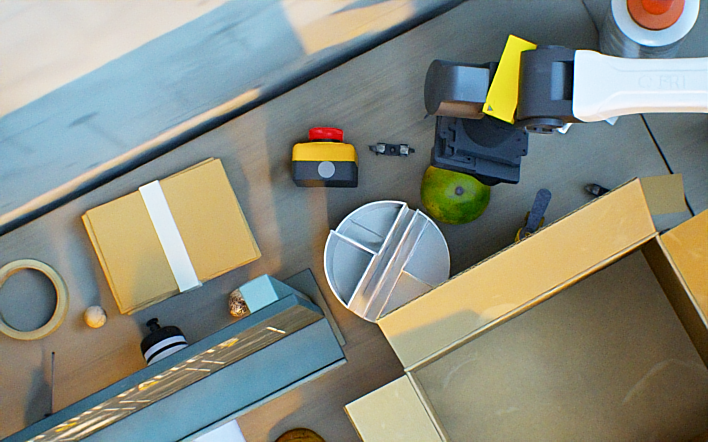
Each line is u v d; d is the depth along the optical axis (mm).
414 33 2405
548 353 2359
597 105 1975
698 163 2371
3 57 1702
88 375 2393
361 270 2379
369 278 2341
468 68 2033
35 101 1903
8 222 2414
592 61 1981
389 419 2113
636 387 2349
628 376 2351
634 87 1963
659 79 1956
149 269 2371
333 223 2391
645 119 2380
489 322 2158
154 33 1873
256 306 1896
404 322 2087
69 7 1653
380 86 2402
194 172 2378
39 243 2411
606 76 1974
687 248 2141
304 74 2417
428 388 2364
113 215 2379
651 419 2345
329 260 2326
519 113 2011
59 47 1758
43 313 2403
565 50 1991
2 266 2411
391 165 2393
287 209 2396
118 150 2317
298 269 2389
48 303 2404
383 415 2109
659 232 2367
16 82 1802
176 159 2409
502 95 2031
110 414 2086
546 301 2364
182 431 2221
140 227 2376
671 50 2173
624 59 1974
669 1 2026
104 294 2400
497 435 2354
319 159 2324
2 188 2210
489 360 2362
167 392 2177
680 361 2349
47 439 2002
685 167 2372
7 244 2413
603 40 2277
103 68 1908
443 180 2322
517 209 2379
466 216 2332
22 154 2095
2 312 2406
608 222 2102
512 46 2022
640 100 1963
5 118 1911
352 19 2243
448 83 2031
